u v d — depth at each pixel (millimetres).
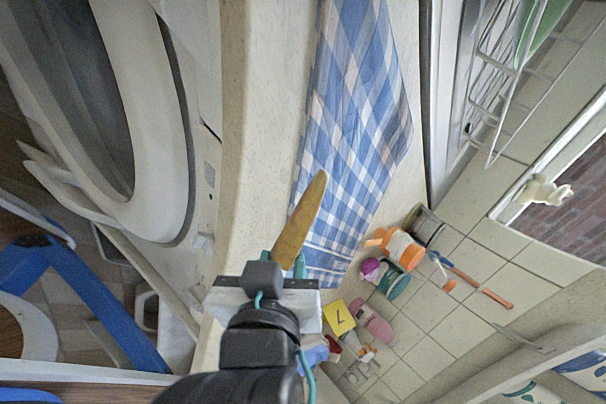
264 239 290
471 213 580
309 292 184
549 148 500
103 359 1127
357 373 862
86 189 456
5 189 687
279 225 291
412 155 394
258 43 191
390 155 345
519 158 527
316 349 552
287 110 222
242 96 200
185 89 310
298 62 211
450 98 378
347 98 250
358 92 254
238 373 124
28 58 445
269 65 200
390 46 249
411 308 714
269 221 277
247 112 205
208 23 258
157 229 401
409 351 751
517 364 512
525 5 319
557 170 589
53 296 865
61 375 338
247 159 222
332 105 241
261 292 163
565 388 561
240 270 299
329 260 423
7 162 666
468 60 367
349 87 246
